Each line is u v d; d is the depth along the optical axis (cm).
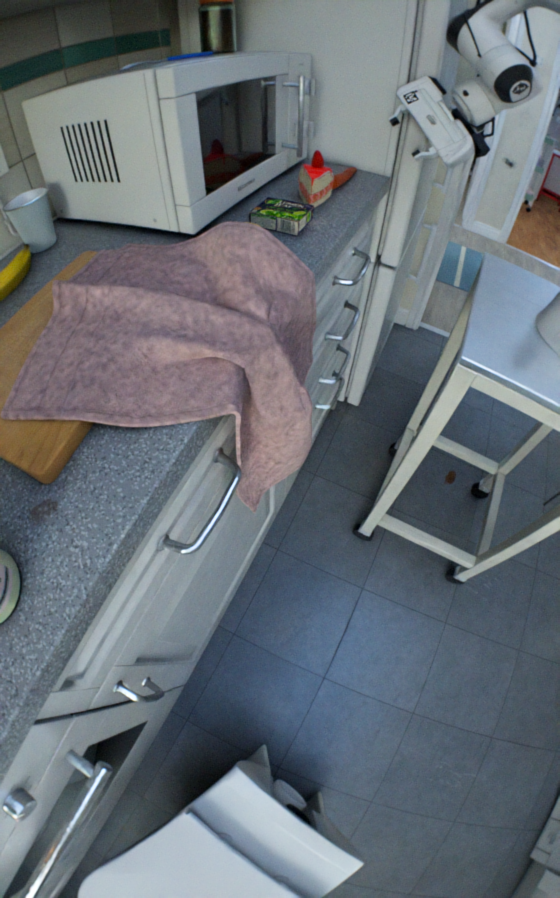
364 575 114.9
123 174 47.0
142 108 36.5
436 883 56.9
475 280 70.5
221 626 106.8
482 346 50.9
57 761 31.1
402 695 94.6
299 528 123.6
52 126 42.2
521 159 178.0
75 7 33.6
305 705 94.3
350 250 70.6
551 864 44.0
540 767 75.2
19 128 44.3
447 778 78.9
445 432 143.4
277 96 51.5
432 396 103.6
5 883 20.3
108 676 39.0
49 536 29.3
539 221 271.4
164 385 37.4
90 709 40.2
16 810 21.0
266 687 97.2
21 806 21.7
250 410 47.9
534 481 131.1
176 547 40.1
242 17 50.0
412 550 118.8
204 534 41.0
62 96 36.9
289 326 47.4
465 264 211.7
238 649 103.2
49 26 33.1
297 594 112.1
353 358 126.0
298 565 117.0
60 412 33.1
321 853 45.3
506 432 143.5
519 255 226.8
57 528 29.8
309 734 89.6
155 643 52.3
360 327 113.8
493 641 101.0
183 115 37.0
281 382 43.8
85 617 27.8
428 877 59.0
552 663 94.4
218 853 43.2
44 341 38.6
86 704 35.4
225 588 84.0
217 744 87.9
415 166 67.2
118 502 31.2
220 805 51.5
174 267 45.2
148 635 47.3
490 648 99.9
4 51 30.3
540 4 20.4
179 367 38.7
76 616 26.4
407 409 149.3
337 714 92.6
